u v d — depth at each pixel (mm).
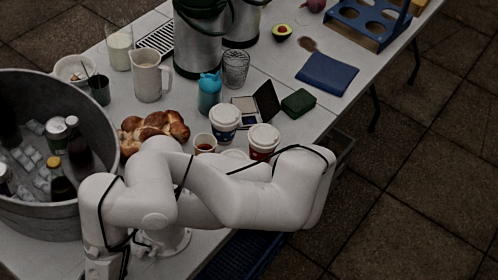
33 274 1138
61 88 1262
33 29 2794
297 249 2084
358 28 1734
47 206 1022
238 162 1043
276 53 1692
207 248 1220
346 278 2018
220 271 1991
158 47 1653
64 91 1264
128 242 932
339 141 2173
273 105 1462
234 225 878
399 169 2402
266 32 1758
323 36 1773
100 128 1244
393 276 2040
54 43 2735
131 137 1350
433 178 2379
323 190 1020
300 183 899
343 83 1617
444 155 2476
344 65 1673
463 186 2364
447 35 3101
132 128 1355
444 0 1999
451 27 3159
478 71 2909
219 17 1440
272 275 2000
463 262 2108
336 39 1769
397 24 1717
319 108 1549
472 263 2108
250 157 1385
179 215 956
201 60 1519
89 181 795
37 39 2744
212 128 1386
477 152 2510
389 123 2579
